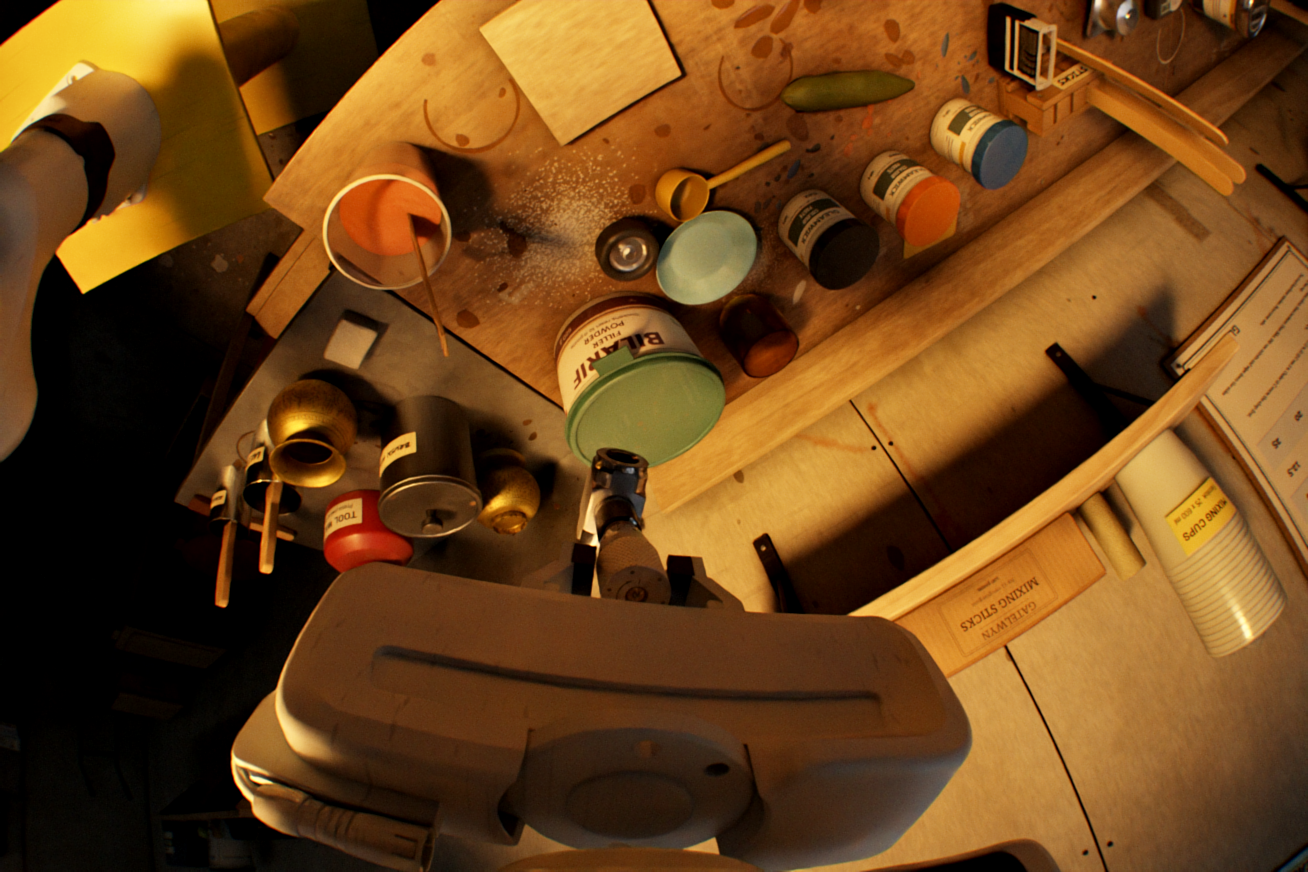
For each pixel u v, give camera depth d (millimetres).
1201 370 292
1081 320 550
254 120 867
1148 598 390
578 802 100
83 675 1864
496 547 918
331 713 95
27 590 1628
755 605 669
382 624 127
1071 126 505
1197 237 456
